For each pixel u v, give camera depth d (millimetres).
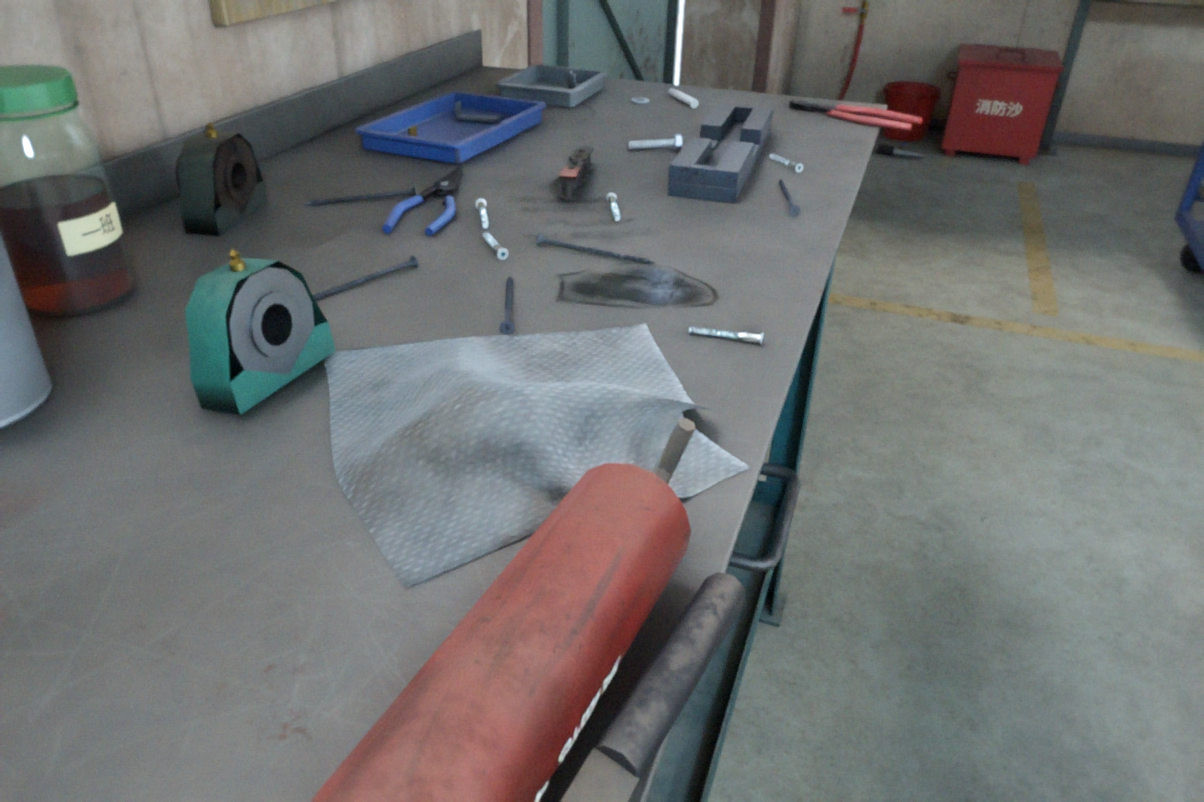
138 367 557
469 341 587
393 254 717
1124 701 1417
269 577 401
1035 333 2500
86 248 595
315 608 385
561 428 463
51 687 347
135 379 545
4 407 492
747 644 1172
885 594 1612
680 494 453
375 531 428
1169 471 1951
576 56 2906
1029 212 3345
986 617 1568
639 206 822
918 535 1753
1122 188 3608
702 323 622
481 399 458
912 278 2809
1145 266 2925
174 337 591
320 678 353
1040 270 2880
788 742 1341
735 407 530
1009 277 2829
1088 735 1361
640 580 341
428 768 255
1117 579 1656
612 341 596
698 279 686
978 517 1804
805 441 2025
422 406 490
